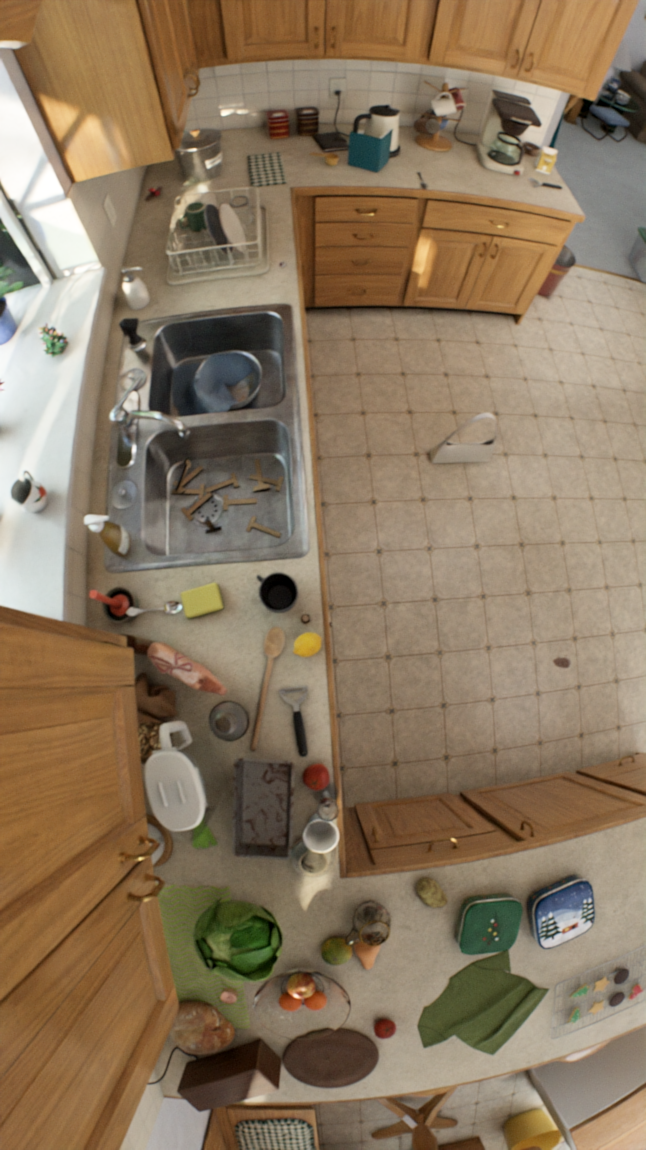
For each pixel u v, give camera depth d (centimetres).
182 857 112.0
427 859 114.8
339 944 104.1
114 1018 40.7
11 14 19.3
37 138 69.1
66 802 44.3
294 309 134.8
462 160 150.4
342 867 111.9
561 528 219.4
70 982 34.7
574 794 155.5
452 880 111.1
